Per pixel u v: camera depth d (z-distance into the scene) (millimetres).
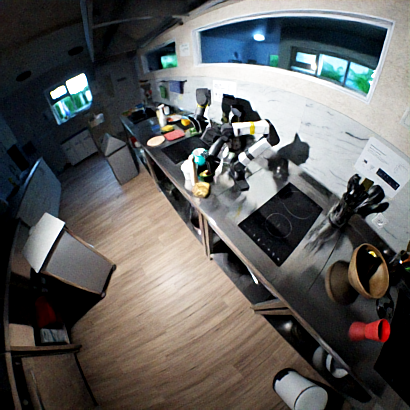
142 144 1440
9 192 1181
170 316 1154
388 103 259
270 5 344
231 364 839
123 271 1434
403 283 356
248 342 960
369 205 542
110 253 1568
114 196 2165
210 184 957
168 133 1458
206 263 1487
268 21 1352
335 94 457
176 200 1760
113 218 1896
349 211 578
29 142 1919
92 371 678
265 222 757
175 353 923
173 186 1898
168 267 1472
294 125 770
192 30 824
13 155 1808
